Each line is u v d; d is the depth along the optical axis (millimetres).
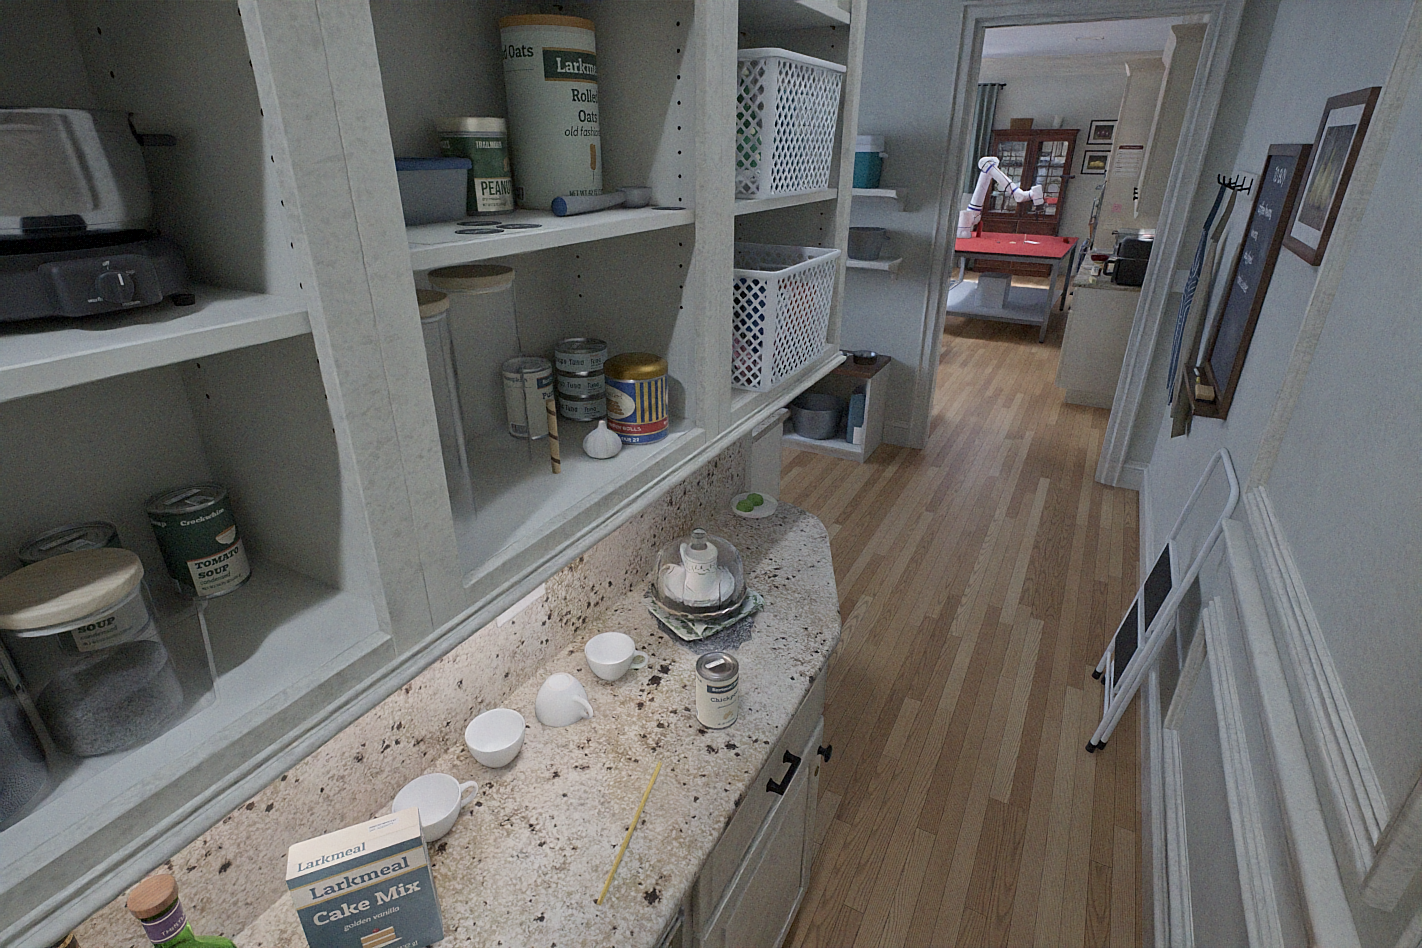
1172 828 1768
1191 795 1755
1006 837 2096
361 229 561
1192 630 2141
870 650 2870
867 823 2138
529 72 936
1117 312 5246
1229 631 1749
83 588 501
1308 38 2415
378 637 667
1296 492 1490
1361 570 1107
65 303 466
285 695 597
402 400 627
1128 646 2354
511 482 972
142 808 503
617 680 1360
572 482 972
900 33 3967
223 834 874
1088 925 1860
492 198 924
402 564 664
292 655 643
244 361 672
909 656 2837
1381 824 869
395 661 676
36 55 596
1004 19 3718
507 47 940
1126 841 2085
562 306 1242
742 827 1208
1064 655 2845
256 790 562
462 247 680
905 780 2283
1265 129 2844
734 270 1243
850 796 2227
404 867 846
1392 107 1403
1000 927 1855
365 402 595
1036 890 1947
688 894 1101
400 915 871
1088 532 3748
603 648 1397
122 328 497
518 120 970
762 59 1122
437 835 1020
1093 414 5391
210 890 874
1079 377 5525
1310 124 2106
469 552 805
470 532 847
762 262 1685
